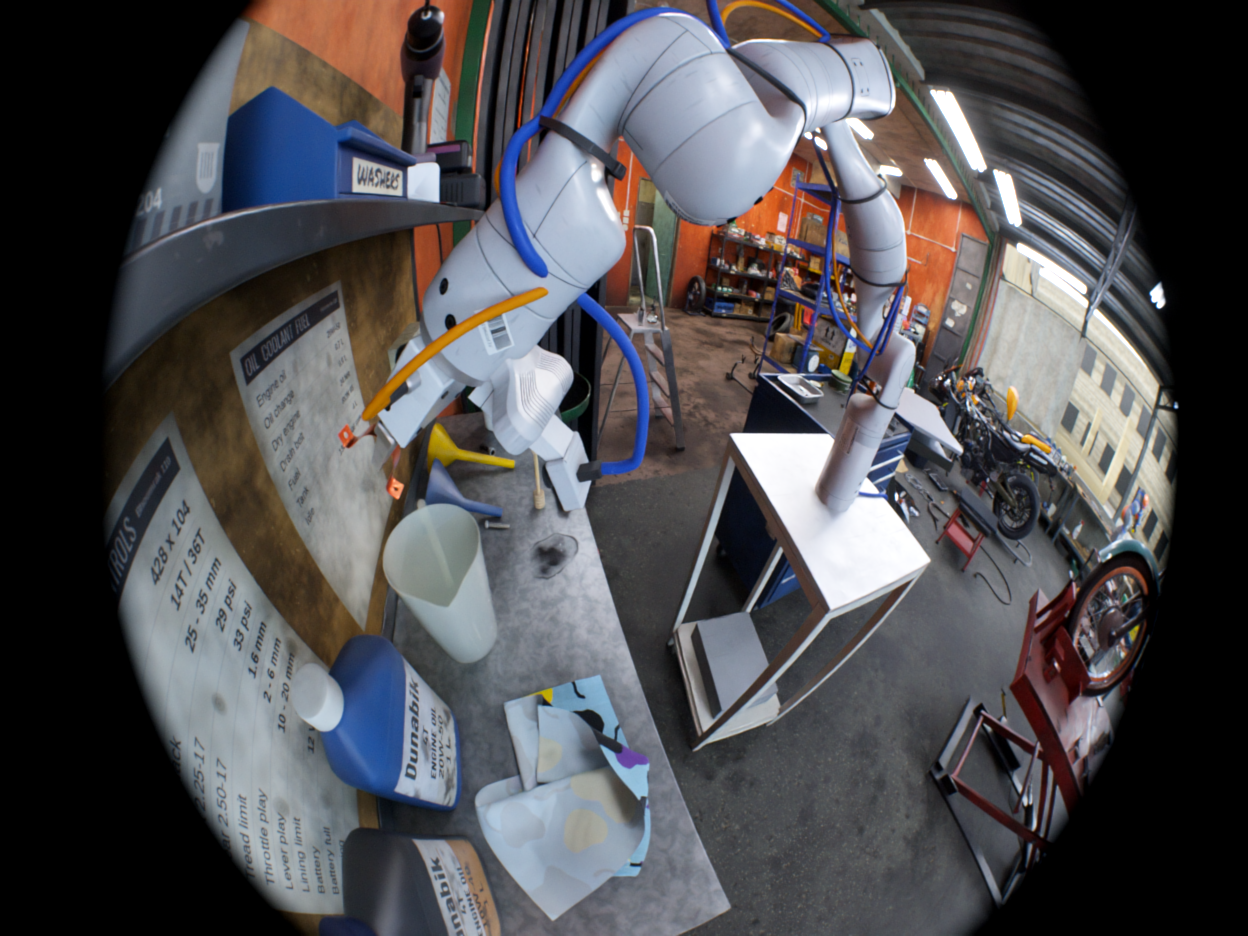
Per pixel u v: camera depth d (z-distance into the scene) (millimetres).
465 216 295
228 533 86
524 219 125
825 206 5675
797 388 1213
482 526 499
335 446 257
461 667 321
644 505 1901
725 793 791
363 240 297
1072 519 1503
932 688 973
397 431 181
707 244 5528
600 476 213
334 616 204
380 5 130
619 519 1793
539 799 217
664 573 1549
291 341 172
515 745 262
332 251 225
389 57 233
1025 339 2286
